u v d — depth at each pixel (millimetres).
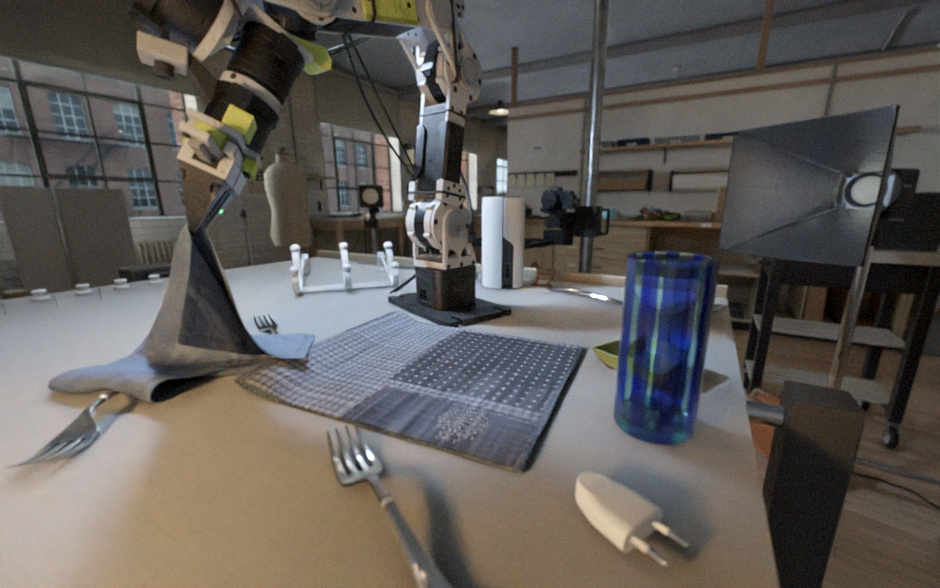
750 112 3540
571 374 412
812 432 343
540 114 4483
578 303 707
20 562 198
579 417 331
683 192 3936
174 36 3583
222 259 4183
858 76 3142
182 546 207
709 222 3313
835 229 1079
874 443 1783
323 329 563
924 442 1790
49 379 404
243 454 283
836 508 346
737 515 227
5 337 532
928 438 1820
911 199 1160
